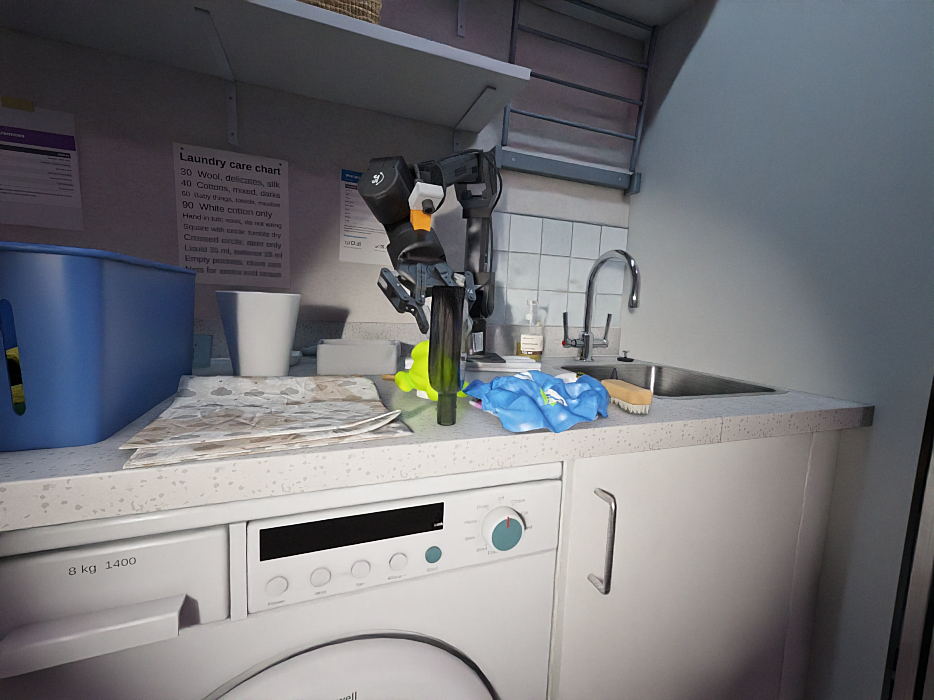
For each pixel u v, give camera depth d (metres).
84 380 0.368
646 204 1.175
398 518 0.458
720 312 0.961
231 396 0.521
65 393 0.363
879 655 0.703
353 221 0.958
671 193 1.093
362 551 0.448
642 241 1.188
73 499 0.317
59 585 0.354
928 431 0.654
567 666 0.577
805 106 0.801
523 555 0.535
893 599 0.685
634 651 0.622
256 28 0.678
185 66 0.803
